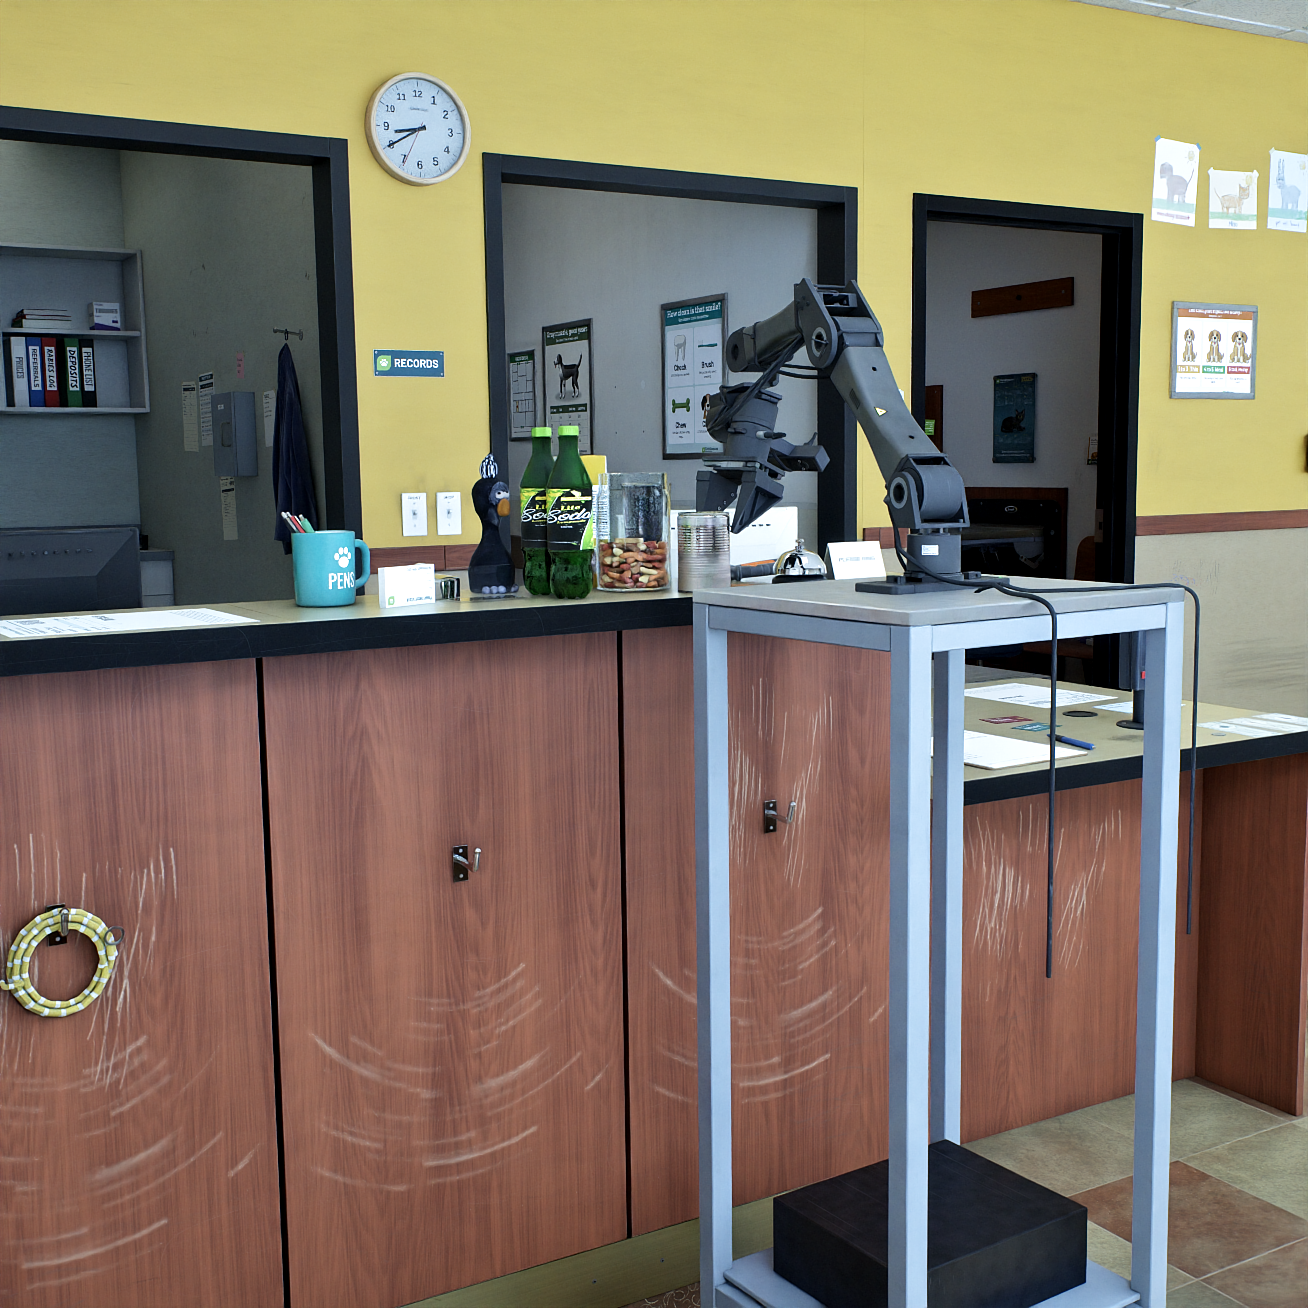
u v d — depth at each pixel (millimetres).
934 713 2193
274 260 5384
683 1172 2396
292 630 1869
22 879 1868
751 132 4698
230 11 3905
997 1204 1997
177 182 6358
